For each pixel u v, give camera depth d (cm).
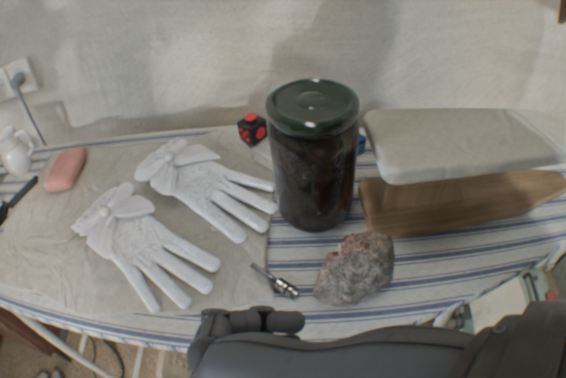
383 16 48.2
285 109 28.9
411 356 6.0
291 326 13.8
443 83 55.7
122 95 61.2
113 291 33.9
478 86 54.9
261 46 53.9
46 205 45.2
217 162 47.9
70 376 98.4
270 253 36.4
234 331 13.1
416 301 29.9
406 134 30.9
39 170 52.7
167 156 45.0
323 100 29.4
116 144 54.7
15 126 66.5
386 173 28.5
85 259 37.4
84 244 39.2
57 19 48.3
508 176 38.1
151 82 59.2
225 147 50.2
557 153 26.8
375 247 28.2
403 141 30.2
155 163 45.1
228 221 38.7
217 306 32.1
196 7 48.9
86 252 38.2
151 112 64.1
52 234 40.8
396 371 5.9
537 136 29.0
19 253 38.5
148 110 63.7
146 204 40.4
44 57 53.8
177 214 41.6
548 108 55.1
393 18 48.2
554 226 32.3
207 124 65.9
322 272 29.4
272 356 7.7
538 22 42.1
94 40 52.3
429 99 58.5
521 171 38.3
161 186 42.3
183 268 34.6
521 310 81.6
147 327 30.8
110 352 107.9
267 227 38.1
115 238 37.6
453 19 46.4
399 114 33.4
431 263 32.7
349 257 28.7
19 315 44.1
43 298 33.2
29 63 53.5
